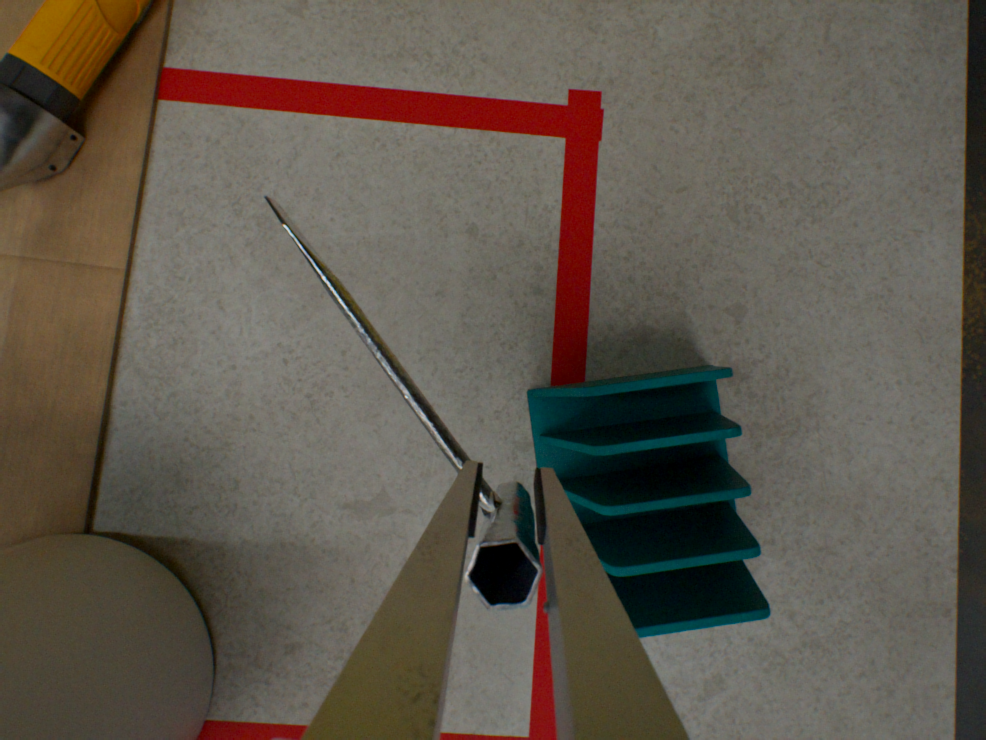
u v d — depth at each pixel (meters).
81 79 0.308
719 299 0.338
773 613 0.328
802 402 0.335
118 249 0.328
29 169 0.305
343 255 0.335
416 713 0.072
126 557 0.301
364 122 0.340
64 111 0.308
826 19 0.350
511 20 0.346
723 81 0.346
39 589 0.246
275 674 0.320
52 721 0.204
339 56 0.342
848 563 0.330
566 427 0.321
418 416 0.166
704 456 0.322
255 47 0.341
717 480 0.266
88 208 0.329
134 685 0.247
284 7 0.343
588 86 0.344
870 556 0.331
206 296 0.332
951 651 0.328
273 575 0.323
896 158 0.346
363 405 0.330
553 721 0.321
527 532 0.145
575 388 0.261
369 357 0.332
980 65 1.099
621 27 0.347
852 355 0.338
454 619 0.098
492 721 0.321
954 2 0.352
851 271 0.341
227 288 0.332
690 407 0.323
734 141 0.344
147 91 0.334
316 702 0.319
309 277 0.334
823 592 0.329
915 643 0.328
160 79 0.338
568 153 0.341
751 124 0.345
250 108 0.339
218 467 0.326
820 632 0.328
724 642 0.326
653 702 0.077
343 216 0.336
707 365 0.327
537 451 0.320
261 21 0.342
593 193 0.340
